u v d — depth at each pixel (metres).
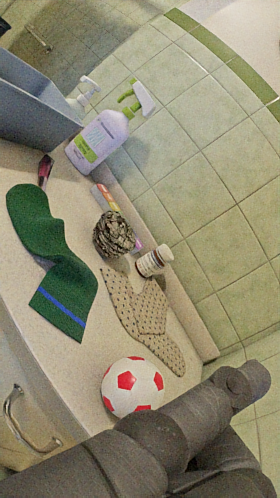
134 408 0.174
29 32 0.998
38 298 0.216
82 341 0.238
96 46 0.922
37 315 0.207
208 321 0.510
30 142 0.352
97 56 0.932
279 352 0.368
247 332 0.471
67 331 0.224
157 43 0.439
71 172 0.463
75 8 0.919
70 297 0.255
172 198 0.504
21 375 0.233
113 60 0.497
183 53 0.421
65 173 0.435
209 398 0.053
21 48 1.136
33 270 0.235
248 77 0.373
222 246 0.473
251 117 0.394
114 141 0.455
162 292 0.486
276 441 0.198
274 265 0.427
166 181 0.503
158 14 0.753
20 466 0.338
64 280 0.259
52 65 1.052
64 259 0.239
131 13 0.804
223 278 0.481
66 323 0.228
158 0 0.729
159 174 0.507
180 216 0.503
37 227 0.261
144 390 0.180
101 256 0.377
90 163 0.487
